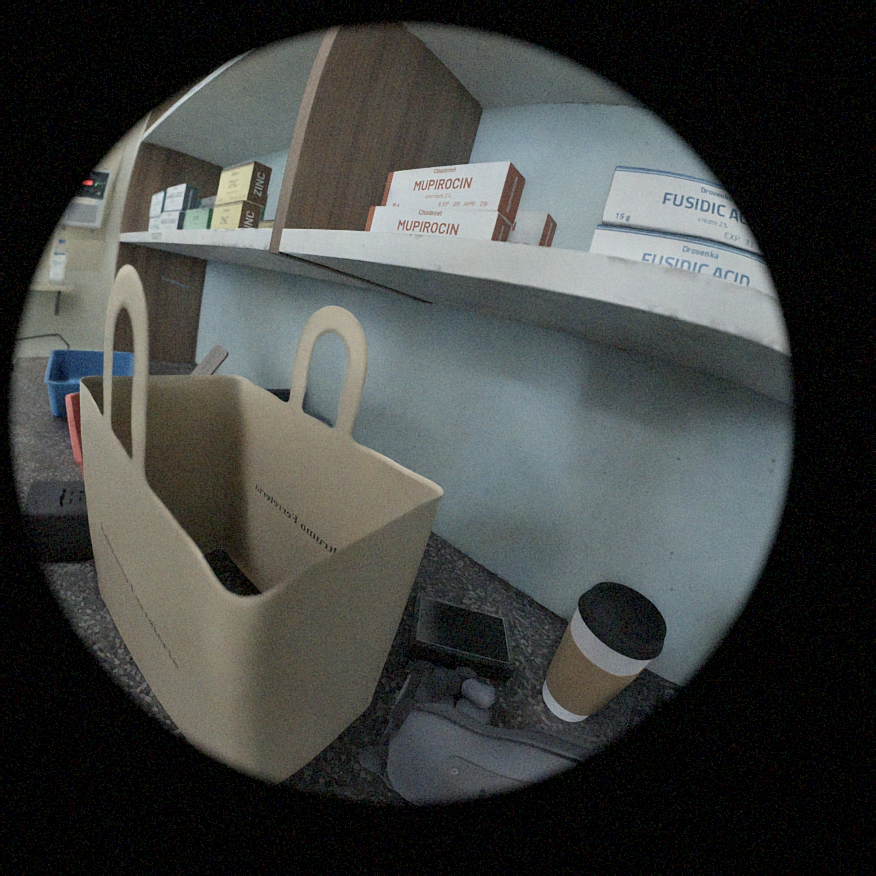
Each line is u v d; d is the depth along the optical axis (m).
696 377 0.264
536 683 0.262
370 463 0.202
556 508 0.347
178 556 0.105
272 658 0.101
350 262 0.226
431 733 0.117
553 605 0.352
